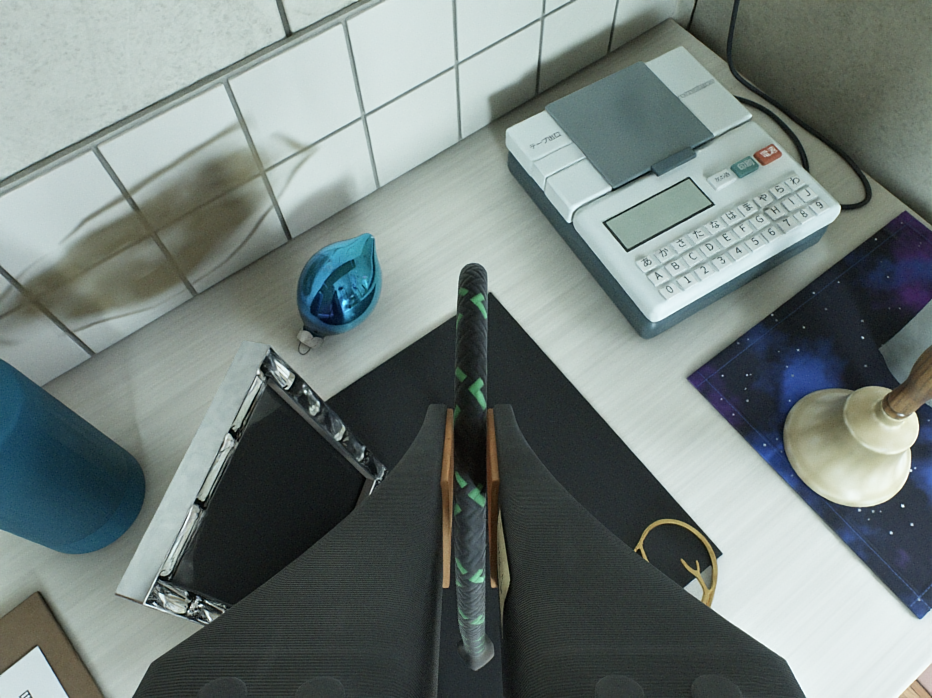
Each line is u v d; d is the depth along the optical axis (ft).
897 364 1.694
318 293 1.648
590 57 2.140
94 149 1.368
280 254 1.895
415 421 1.685
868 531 1.565
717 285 1.690
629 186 1.780
